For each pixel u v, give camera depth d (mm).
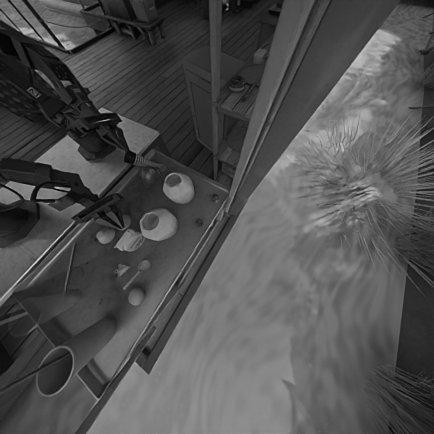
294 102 241
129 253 432
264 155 389
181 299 1050
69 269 416
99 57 2536
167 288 392
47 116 405
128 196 510
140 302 357
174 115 1851
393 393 1064
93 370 331
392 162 1865
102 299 388
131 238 377
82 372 319
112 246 443
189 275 1111
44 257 420
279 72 115
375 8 136
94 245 446
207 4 2791
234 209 1041
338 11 148
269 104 143
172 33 2800
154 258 424
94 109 324
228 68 846
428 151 1906
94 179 509
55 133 1806
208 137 1387
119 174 519
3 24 228
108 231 440
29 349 931
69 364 285
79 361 260
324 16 155
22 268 400
